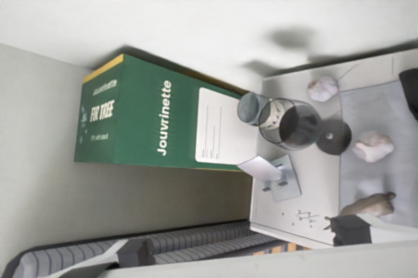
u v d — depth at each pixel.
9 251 0.678
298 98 0.616
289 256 0.062
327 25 0.446
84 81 0.751
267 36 0.504
